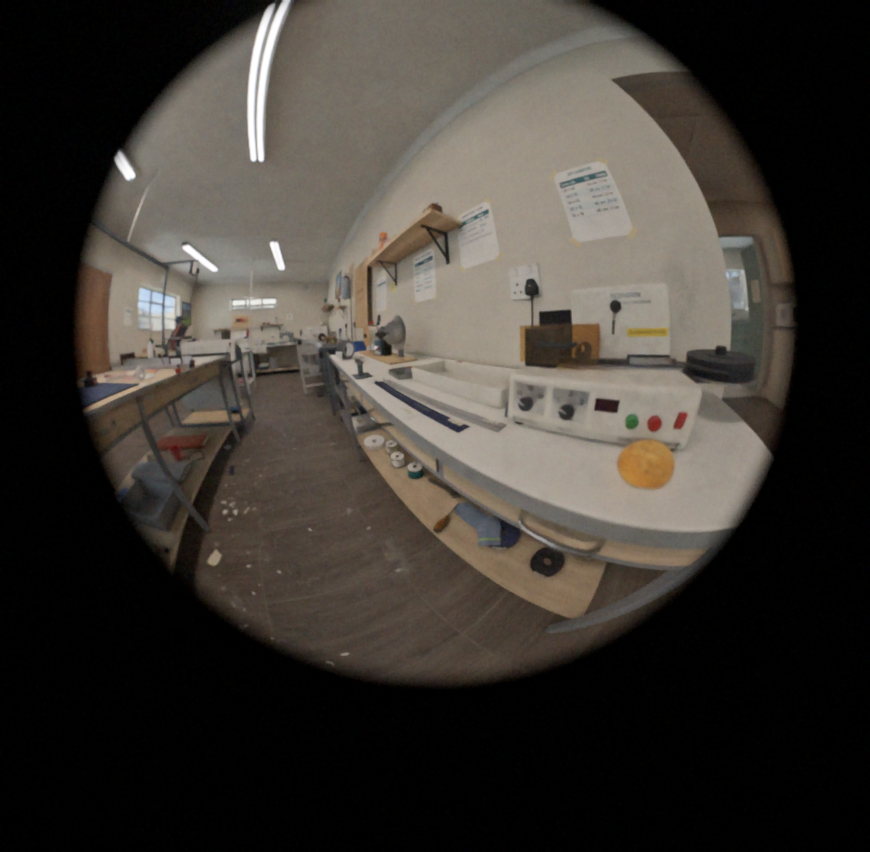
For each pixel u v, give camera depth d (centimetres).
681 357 18.6
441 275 93.3
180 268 117.1
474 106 57.5
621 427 13.0
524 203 54.0
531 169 47.9
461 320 84.4
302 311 432.3
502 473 16.1
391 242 94.4
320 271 398.5
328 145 82.3
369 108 58.8
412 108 64.6
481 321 75.6
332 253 308.5
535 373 25.7
